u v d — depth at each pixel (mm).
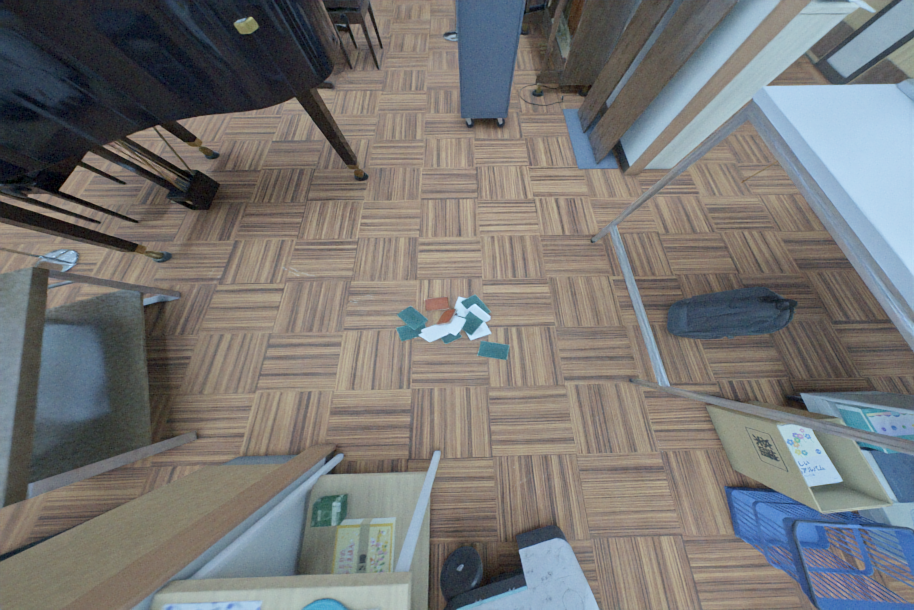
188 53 649
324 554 764
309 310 1240
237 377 1120
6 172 688
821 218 489
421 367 1141
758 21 851
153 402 1080
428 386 1111
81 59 615
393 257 1356
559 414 1071
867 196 445
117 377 968
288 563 753
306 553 764
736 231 1433
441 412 1072
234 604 428
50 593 448
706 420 1066
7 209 876
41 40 568
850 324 1229
